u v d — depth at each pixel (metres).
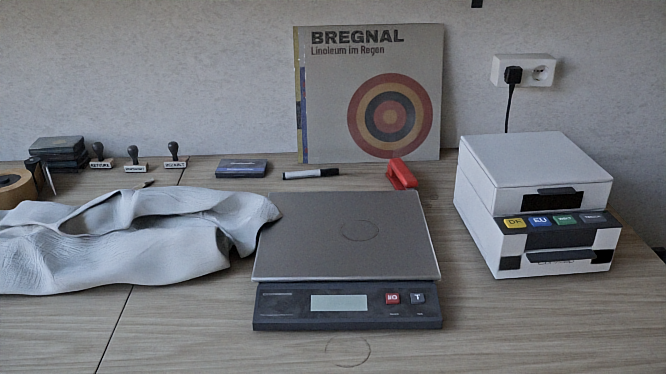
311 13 1.191
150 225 1.026
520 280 0.898
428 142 1.277
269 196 1.067
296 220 0.989
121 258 0.885
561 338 0.782
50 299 0.876
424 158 1.288
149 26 1.194
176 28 1.198
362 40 1.206
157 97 1.276
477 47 1.240
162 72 1.246
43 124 1.300
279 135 1.333
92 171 1.273
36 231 0.968
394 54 1.216
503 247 0.861
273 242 0.929
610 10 1.207
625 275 0.904
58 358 0.765
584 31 1.228
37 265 0.900
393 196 1.058
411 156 1.286
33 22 1.181
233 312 0.843
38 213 0.984
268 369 0.742
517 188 0.871
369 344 0.780
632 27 1.227
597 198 0.893
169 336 0.800
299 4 1.181
